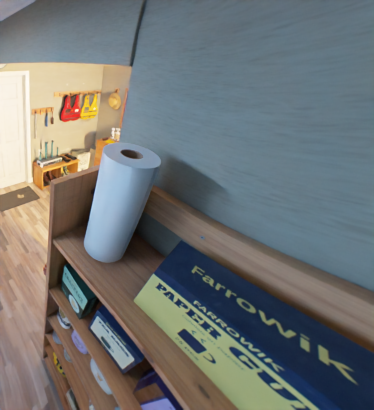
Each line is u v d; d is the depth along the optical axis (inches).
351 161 9.30
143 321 13.45
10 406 50.88
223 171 12.69
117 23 16.08
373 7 8.51
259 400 9.61
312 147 9.77
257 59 10.31
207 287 10.52
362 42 8.68
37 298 77.66
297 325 9.43
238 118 11.34
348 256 10.17
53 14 22.93
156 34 13.96
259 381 9.24
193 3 11.83
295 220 10.80
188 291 10.39
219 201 13.38
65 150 157.78
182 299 10.87
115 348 18.67
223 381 10.62
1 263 92.75
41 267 91.12
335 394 7.94
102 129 158.02
